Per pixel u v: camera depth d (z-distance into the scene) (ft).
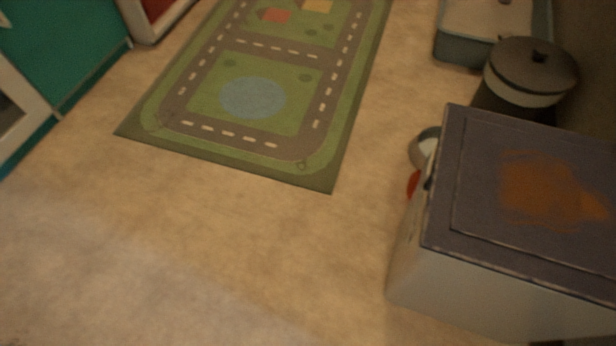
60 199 2.846
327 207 2.802
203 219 2.747
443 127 1.629
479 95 2.949
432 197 1.426
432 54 3.806
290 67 3.672
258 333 2.301
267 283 2.477
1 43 2.568
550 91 2.472
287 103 3.393
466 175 1.463
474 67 3.648
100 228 2.707
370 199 2.840
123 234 2.680
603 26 2.580
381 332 2.303
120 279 2.494
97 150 3.113
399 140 3.167
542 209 1.373
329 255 2.587
